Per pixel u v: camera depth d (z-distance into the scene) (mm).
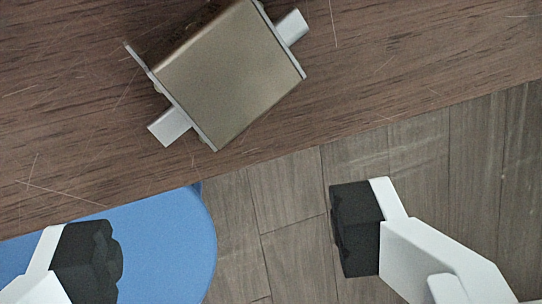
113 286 117
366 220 106
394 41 243
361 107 251
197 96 189
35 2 184
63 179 212
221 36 183
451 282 88
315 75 235
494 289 86
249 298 1232
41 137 203
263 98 198
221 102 193
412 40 247
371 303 1394
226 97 193
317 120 245
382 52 243
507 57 272
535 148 1386
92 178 217
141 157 221
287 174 1132
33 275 104
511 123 1316
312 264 1262
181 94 186
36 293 102
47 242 112
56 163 209
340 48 235
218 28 182
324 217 1217
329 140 253
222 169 237
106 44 198
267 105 200
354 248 110
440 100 267
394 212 107
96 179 218
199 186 842
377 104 254
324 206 1204
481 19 256
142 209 550
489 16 257
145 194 228
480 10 254
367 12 232
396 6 236
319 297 1315
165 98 214
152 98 212
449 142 1266
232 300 1216
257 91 196
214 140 198
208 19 183
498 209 1429
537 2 265
